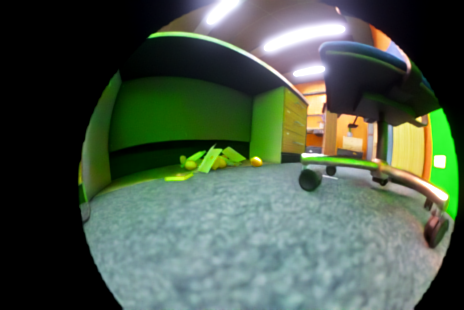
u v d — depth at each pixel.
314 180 0.281
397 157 0.530
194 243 0.104
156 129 0.450
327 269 0.082
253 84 0.736
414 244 0.057
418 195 0.294
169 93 0.413
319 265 0.088
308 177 0.293
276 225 0.156
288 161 1.107
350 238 0.120
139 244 0.066
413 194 0.312
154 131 0.443
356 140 2.060
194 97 0.574
